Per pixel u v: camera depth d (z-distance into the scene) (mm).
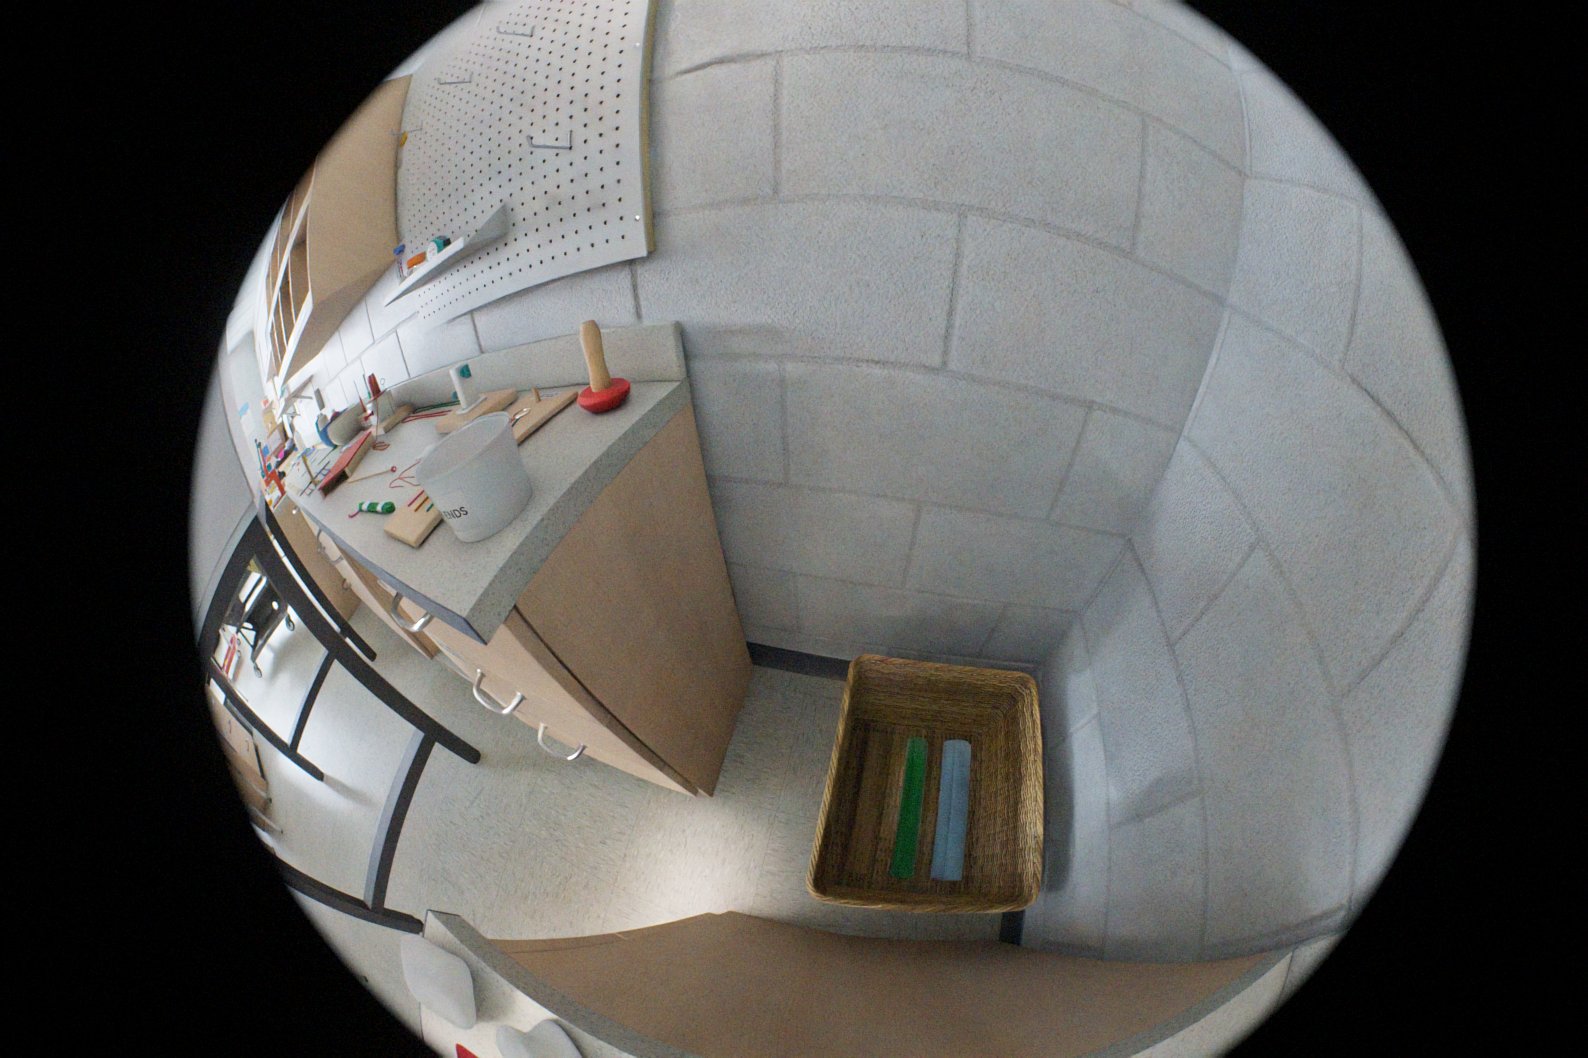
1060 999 146
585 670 355
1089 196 255
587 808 697
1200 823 231
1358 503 115
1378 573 88
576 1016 63
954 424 491
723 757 826
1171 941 159
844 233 352
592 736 477
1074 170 239
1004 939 497
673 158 294
